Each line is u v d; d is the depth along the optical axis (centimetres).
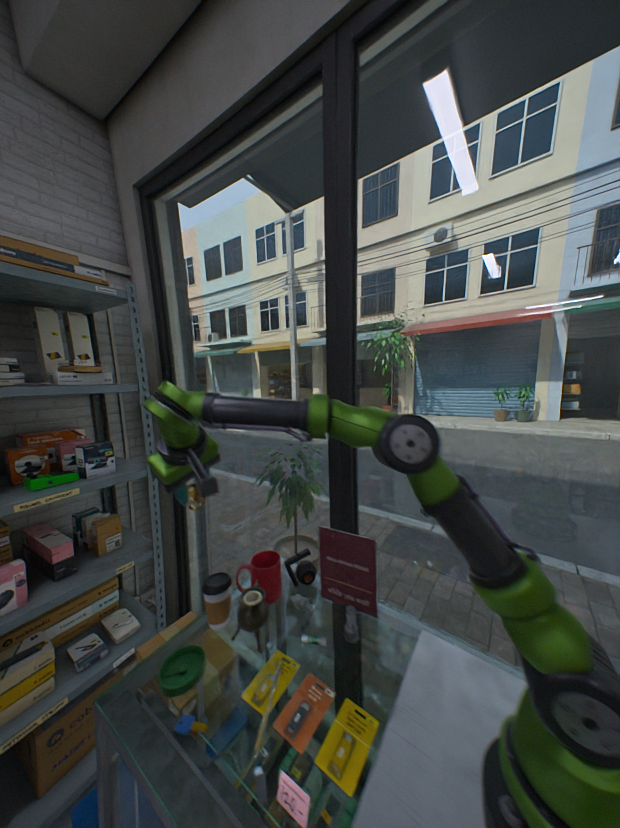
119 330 156.0
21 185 128.7
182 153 126.7
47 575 116.7
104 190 150.3
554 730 34.4
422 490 37.0
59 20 112.4
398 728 51.5
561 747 34.7
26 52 125.4
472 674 59.8
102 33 115.3
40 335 122.9
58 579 114.2
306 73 92.2
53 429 135.1
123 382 158.3
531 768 36.9
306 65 92.0
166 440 43.0
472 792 44.9
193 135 118.7
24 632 122.2
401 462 35.9
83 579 114.4
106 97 137.9
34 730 115.0
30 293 111.9
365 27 82.0
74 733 122.1
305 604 75.7
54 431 129.2
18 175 128.1
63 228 138.6
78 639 133.1
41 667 110.2
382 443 36.2
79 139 143.0
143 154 138.0
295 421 38.6
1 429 125.9
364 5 81.5
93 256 147.0
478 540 35.9
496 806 40.2
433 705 54.7
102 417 150.6
